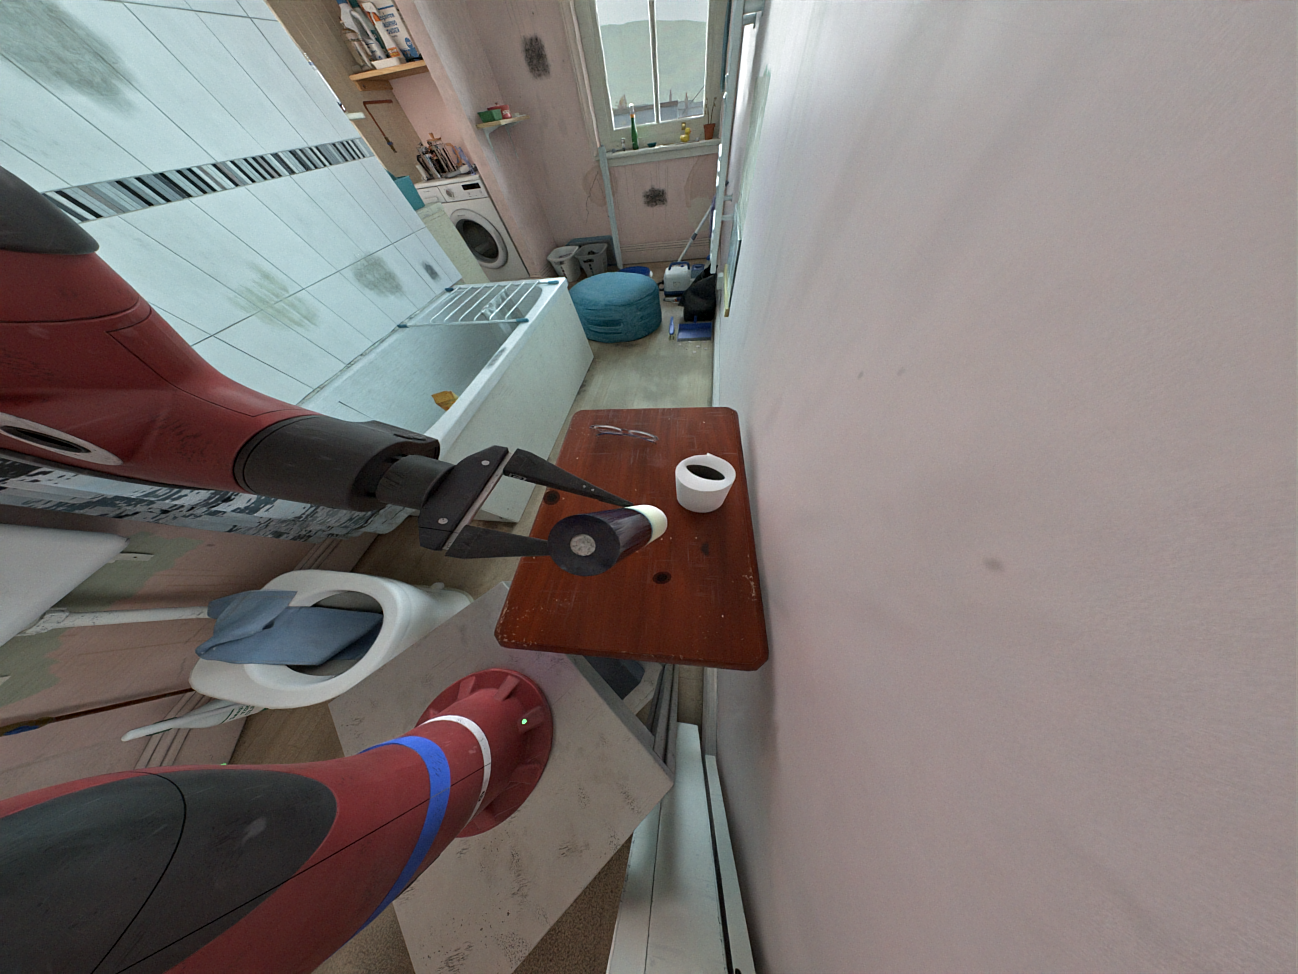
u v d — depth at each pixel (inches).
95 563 22.89
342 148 40.95
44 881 4.59
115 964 4.55
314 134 37.97
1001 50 4.28
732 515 15.75
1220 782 2.15
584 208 99.03
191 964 5.01
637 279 71.09
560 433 60.02
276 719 34.90
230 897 5.44
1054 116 3.54
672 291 90.01
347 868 6.86
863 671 6.31
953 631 4.32
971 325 4.41
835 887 6.70
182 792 6.00
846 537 7.39
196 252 29.91
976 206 4.49
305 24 60.81
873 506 6.41
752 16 39.80
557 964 23.00
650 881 13.18
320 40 63.25
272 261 35.16
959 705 4.14
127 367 4.80
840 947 6.35
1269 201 2.13
